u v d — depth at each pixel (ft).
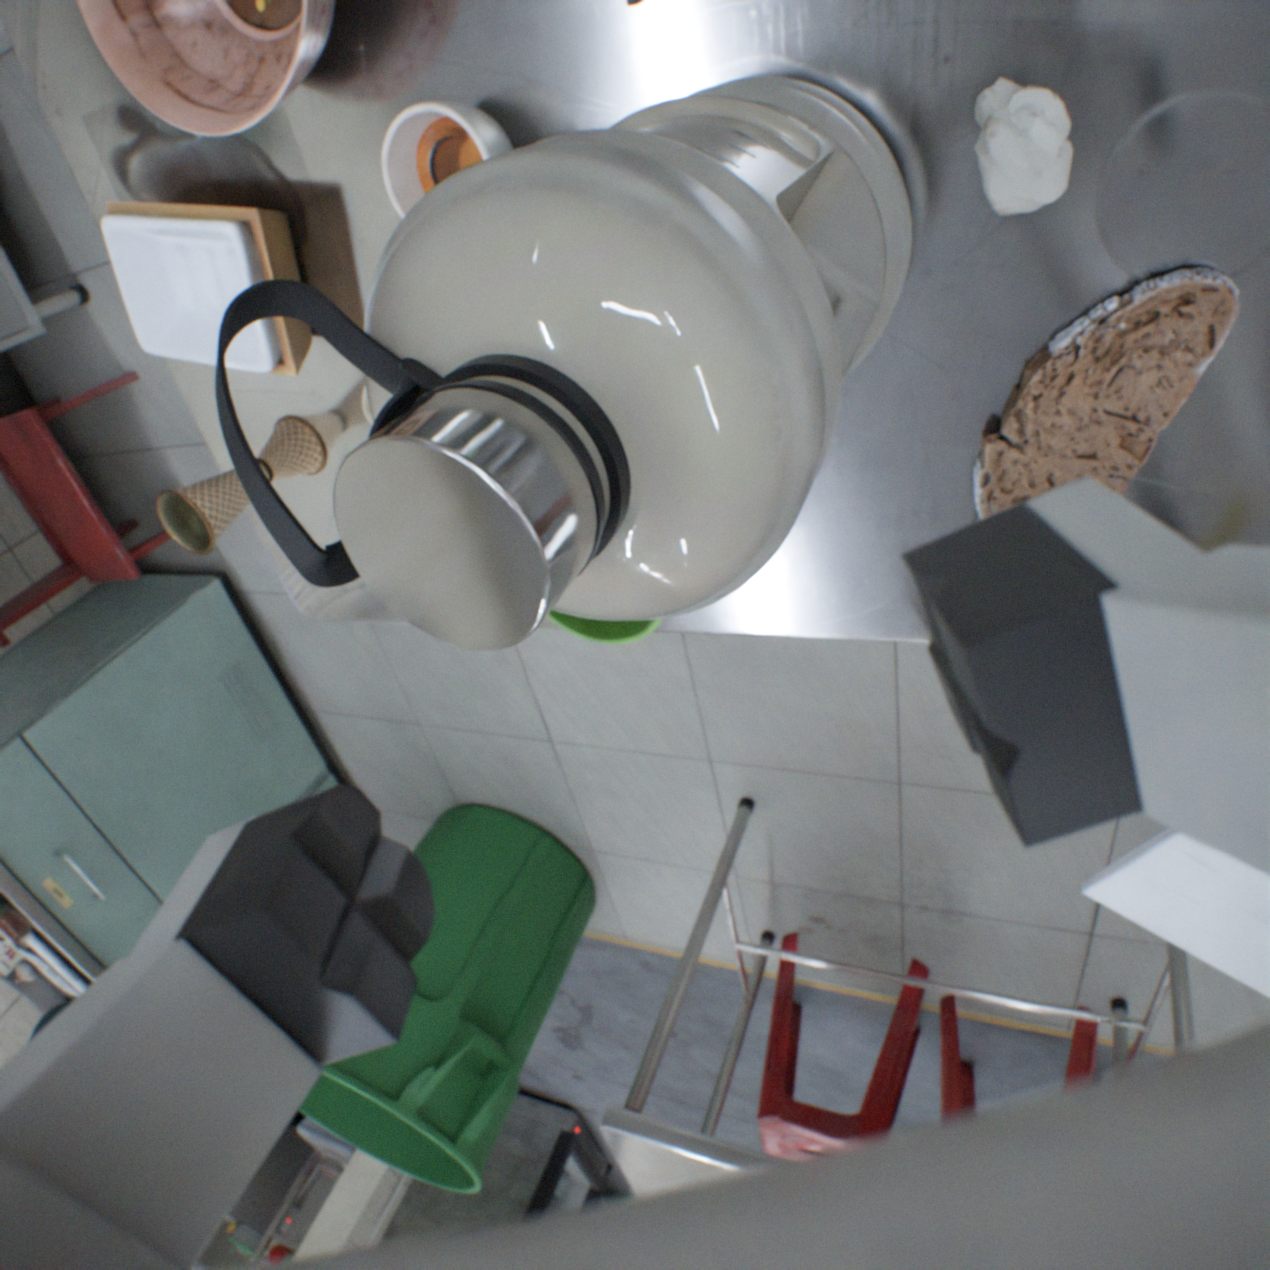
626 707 5.738
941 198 1.106
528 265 0.569
